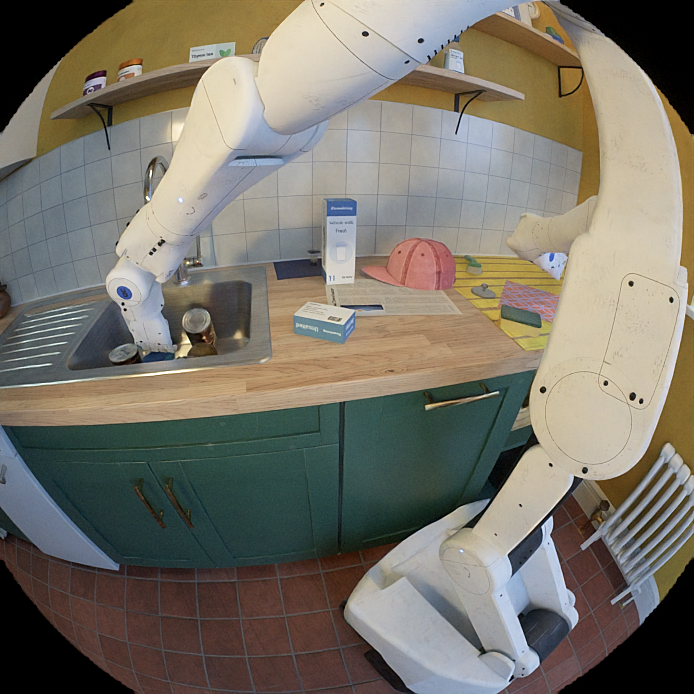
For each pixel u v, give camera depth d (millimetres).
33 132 498
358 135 859
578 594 820
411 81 748
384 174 939
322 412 606
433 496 897
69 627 508
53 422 434
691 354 671
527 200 1077
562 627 445
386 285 863
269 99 179
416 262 824
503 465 1098
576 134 956
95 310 746
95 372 514
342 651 773
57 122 554
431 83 741
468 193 1024
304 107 185
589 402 273
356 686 648
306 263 992
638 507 765
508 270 1035
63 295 840
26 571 623
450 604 689
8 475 496
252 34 620
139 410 467
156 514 618
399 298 797
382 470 760
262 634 806
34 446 500
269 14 587
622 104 161
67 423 443
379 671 657
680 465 619
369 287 848
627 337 225
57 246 773
